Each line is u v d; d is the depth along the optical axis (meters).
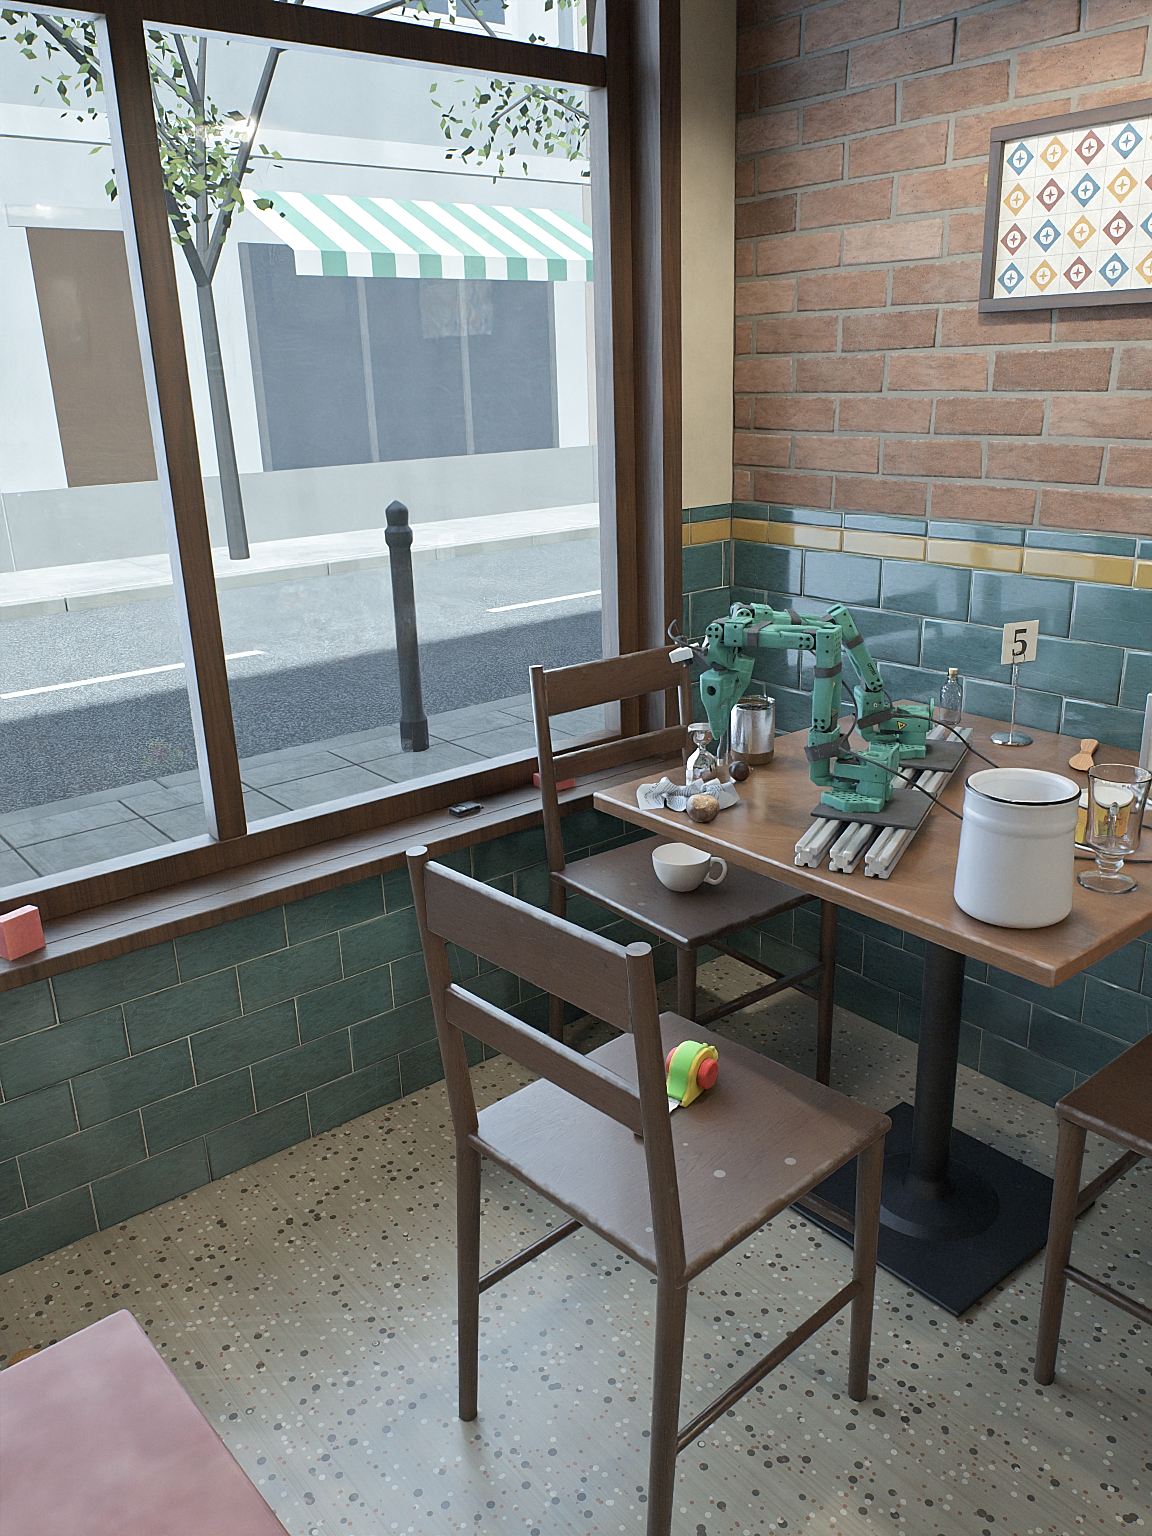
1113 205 1.858
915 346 2.192
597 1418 1.680
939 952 1.912
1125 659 2.017
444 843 2.277
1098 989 2.198
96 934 1.926
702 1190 1.430
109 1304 1.916
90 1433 0.761
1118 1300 1.587
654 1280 1.930
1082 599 2.052
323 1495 1.578
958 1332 1.809
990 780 1.467
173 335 1.894
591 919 2.657
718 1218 1.383
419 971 2.387
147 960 2.016
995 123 1.983
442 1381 1.750
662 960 2.838
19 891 1.961
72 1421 0.770
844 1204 2.072
